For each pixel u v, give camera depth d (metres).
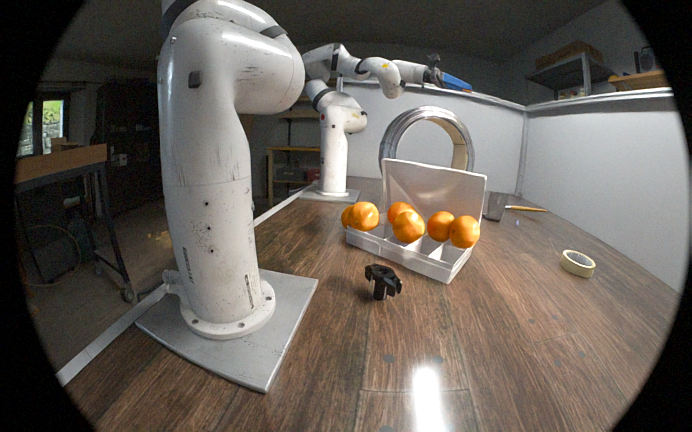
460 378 0.167
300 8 1.799
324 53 0.735
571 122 0.673
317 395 0.154
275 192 3.552
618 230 0.416
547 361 0.156
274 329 0.218
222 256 0.185
